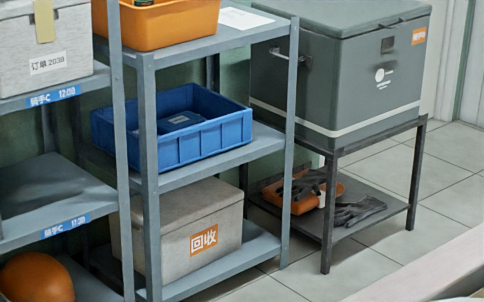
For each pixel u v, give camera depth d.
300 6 2.761
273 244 2.906
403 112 2.909
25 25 1.976
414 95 2.916
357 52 2.630
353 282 2.883
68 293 2.489
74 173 2.488
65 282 2.482
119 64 2.175
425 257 0.935
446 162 3.713
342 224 3.001
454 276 0.902
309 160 3.505
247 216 3.275
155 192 2.419
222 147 2.603
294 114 2.693
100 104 2.703
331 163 2.723
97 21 2.397
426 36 2.838
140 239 2.661
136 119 2.719
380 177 3.579
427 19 2.808
